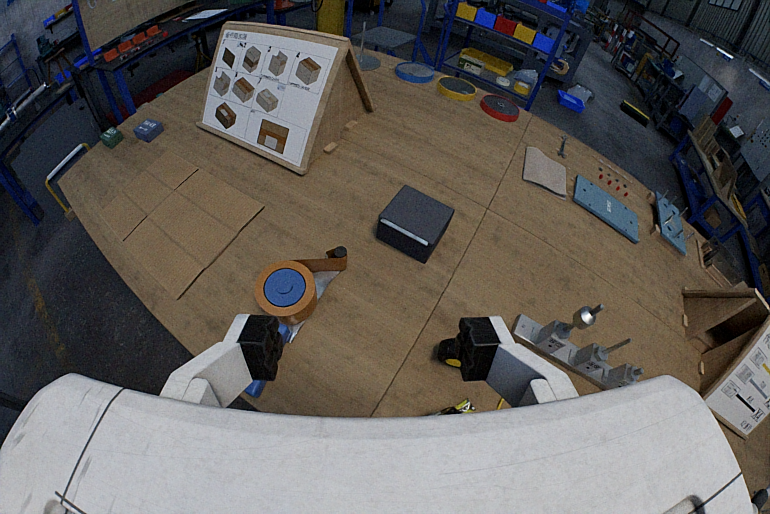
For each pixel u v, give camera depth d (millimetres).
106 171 669
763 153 2226
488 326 102
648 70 4160
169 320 506
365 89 770
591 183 864
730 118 3429
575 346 572
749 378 435
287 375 499
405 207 615
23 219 1321
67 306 1143
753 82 2406
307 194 698
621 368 508
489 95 1030
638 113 3315
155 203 625
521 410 63
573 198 817
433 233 592
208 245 590
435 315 591
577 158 957
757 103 2404
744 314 498
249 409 1136
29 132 1892
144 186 647
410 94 986
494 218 737
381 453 53
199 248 584
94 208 600
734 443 470
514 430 57
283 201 679
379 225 619
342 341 543
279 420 58
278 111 674
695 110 2831
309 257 617
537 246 714
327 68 590
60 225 1374
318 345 533
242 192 679
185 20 1460
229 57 656
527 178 824
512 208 765
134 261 551
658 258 781
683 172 2599
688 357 613
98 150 712
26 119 926
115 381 1046
